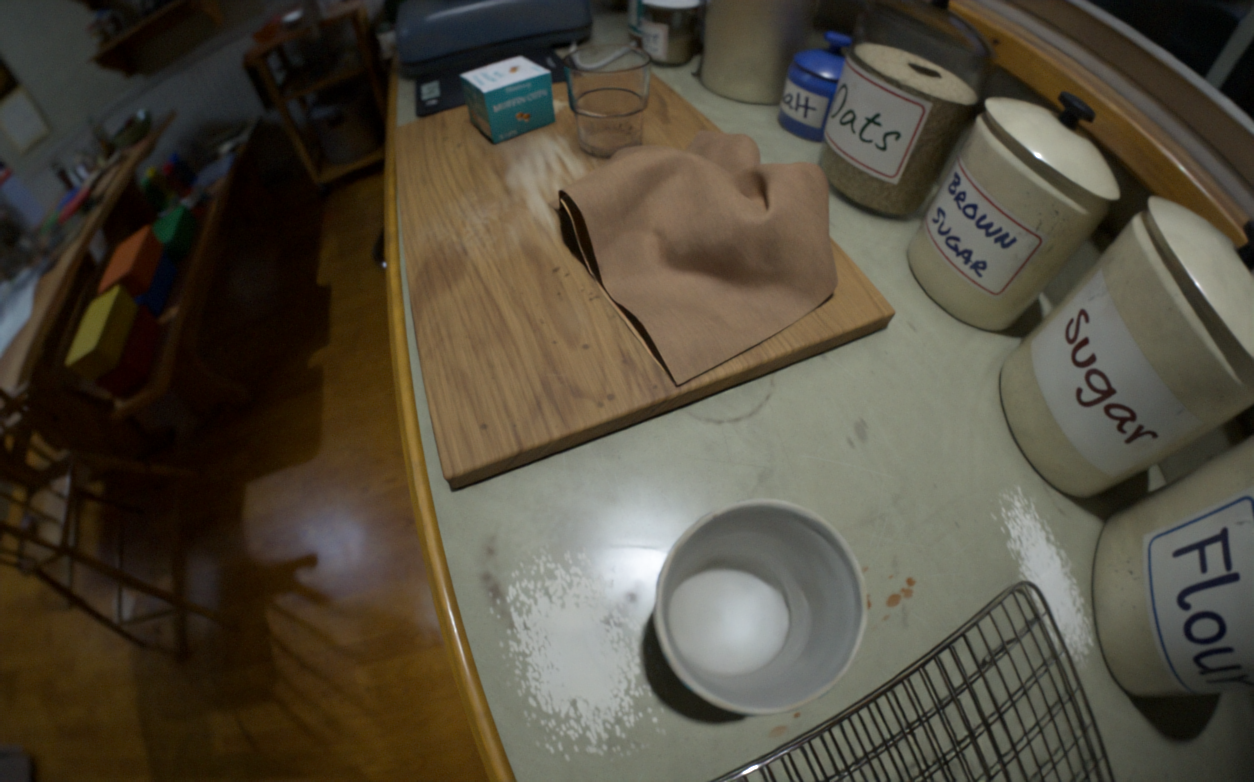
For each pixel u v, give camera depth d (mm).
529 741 202
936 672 214
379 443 1271
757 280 312
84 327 713
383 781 810
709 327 298
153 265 927
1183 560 150
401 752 855
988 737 177
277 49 1420
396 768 832
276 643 957
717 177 304
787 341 305
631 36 624
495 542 257
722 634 221
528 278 332
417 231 363
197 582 1010
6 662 649
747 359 298
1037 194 227
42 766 506
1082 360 218
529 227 362
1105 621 203
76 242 768
